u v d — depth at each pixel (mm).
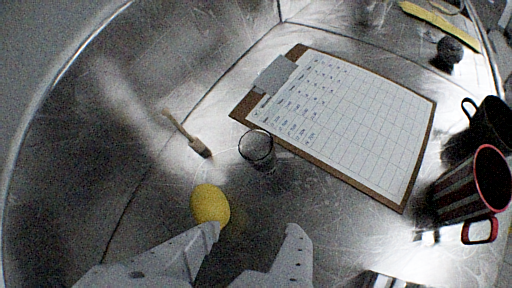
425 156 275
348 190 271
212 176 303
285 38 427
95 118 191
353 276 222
